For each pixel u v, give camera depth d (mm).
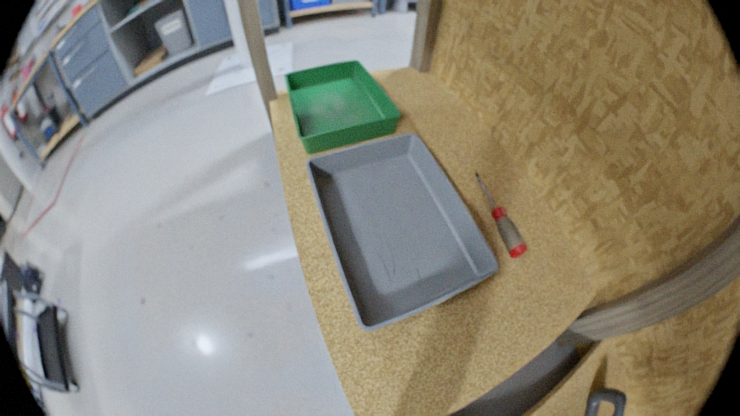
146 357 351
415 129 567
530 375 392
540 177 463
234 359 406
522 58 393
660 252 190
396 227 423
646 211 219
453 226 421
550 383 371
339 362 302
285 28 1426
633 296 229
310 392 387
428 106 624
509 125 508
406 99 636
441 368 298
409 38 1302
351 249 398
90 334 312
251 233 577
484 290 365
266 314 472
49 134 679
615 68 208
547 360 407
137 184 647
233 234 572
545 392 359
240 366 399
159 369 345
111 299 408
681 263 140
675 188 153
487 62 493
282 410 356
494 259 334
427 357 308
